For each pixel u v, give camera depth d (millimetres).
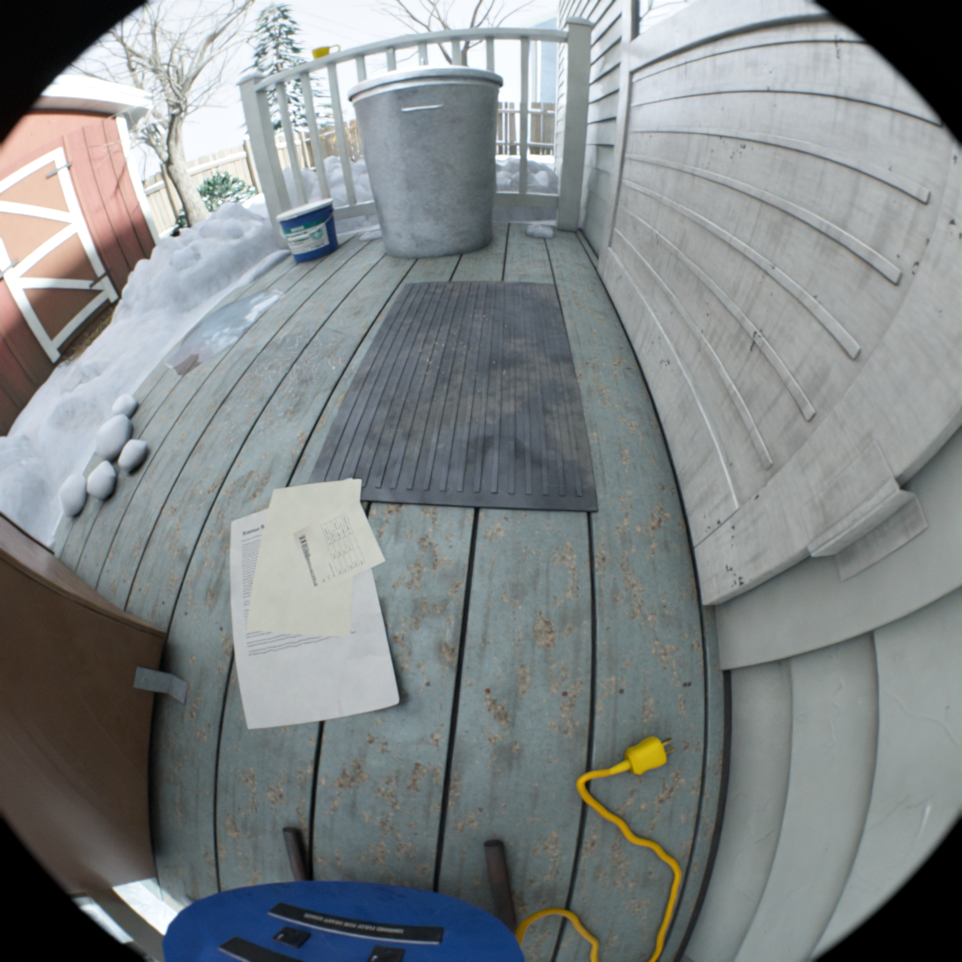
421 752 264
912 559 85
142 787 145
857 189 62
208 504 431
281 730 264
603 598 352
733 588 267
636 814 207
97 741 117
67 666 121
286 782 228
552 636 332
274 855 163
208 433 522
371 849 191
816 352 167
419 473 448
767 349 228
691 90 174
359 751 260
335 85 580
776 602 227
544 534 400
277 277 992
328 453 473
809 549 167
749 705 238
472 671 314
